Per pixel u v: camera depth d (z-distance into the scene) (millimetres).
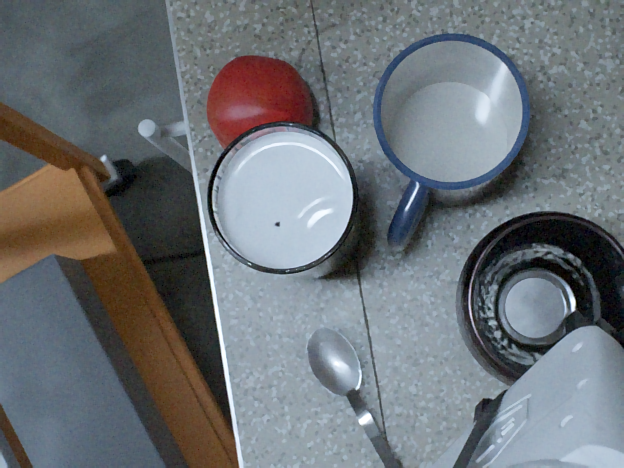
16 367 1296
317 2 712
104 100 1645
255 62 659
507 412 441
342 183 575
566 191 692
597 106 695
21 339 1298
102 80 1648
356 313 695
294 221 575
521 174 695
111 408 1285
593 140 694
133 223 1628
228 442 1391
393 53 706
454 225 695
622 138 692
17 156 1647
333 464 688
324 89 708
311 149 577
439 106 695
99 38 1654
